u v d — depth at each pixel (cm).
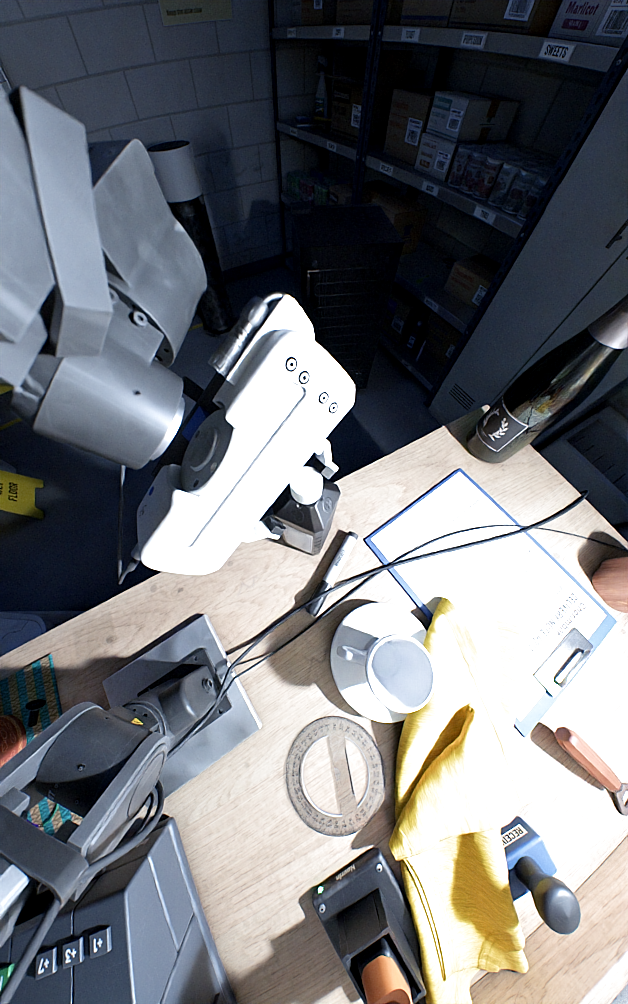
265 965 20.5
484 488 41.1
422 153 99.0
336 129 128.5
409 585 34.8
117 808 13.9
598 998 15.5
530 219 79.0
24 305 5.8
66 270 6.3
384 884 22.3
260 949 21.0
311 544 29.8
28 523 134.0
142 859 19.8
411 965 17.7
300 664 31.6
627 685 29.8
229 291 219.9
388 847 24.5
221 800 26.2
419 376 158.1
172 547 17.2
